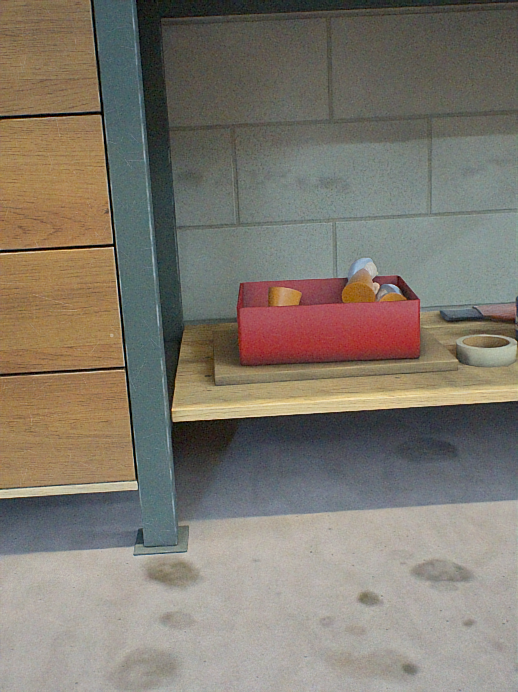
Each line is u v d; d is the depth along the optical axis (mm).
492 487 1416
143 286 1160
